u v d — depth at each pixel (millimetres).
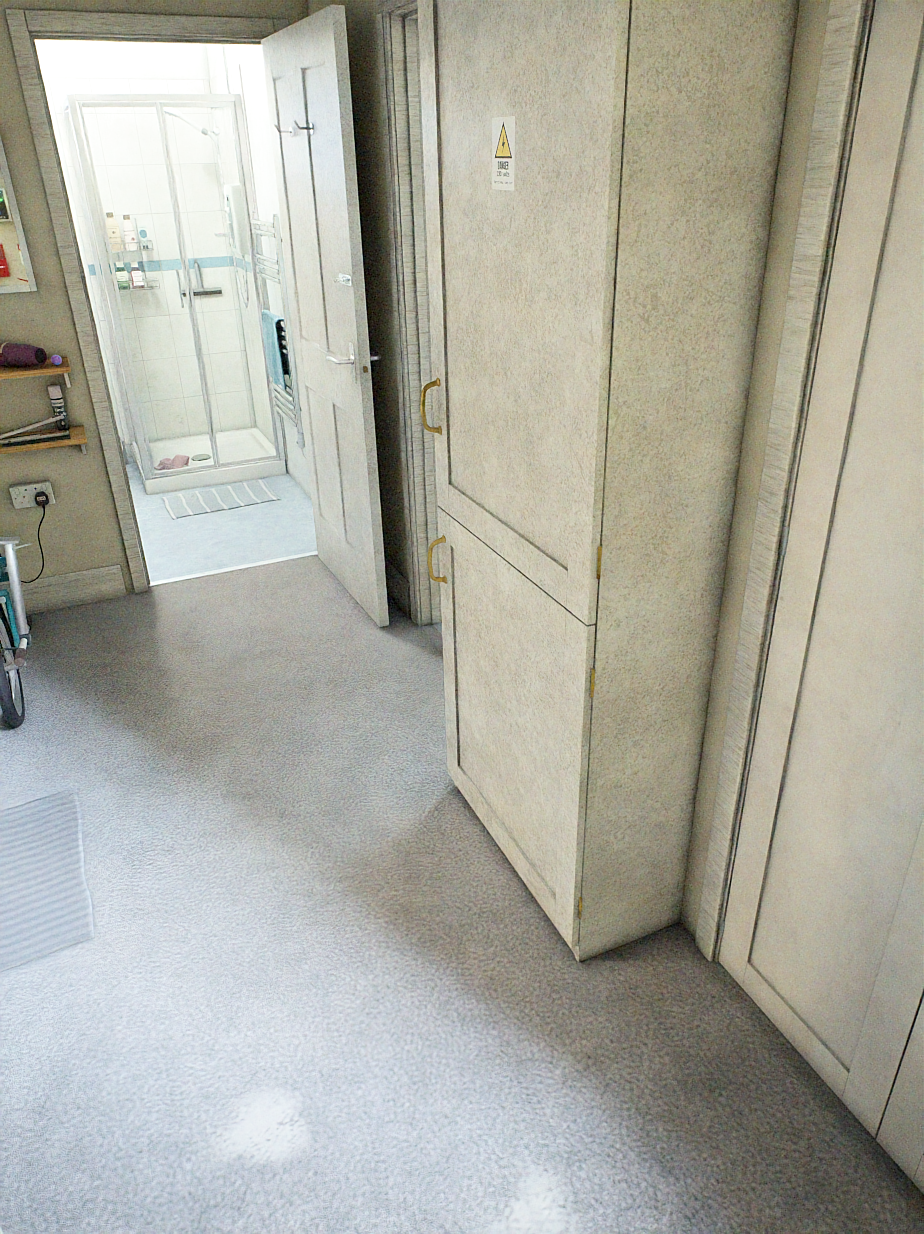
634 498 1455
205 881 2194
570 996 1867
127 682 3062
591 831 1772
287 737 2742
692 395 1416
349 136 2595
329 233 2895
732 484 1533
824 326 1291
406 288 2805
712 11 1163
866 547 1316
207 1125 1633
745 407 1472
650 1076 1699
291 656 3198
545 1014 1829
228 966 1958
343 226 2740
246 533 4293
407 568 3401
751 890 1760
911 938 1389
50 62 4501
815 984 1648
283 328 4222
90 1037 1805
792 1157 1556
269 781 2547
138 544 3640
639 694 1660
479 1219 1476
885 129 1133
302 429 4351
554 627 1655
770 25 1205
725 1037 1771
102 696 2983
